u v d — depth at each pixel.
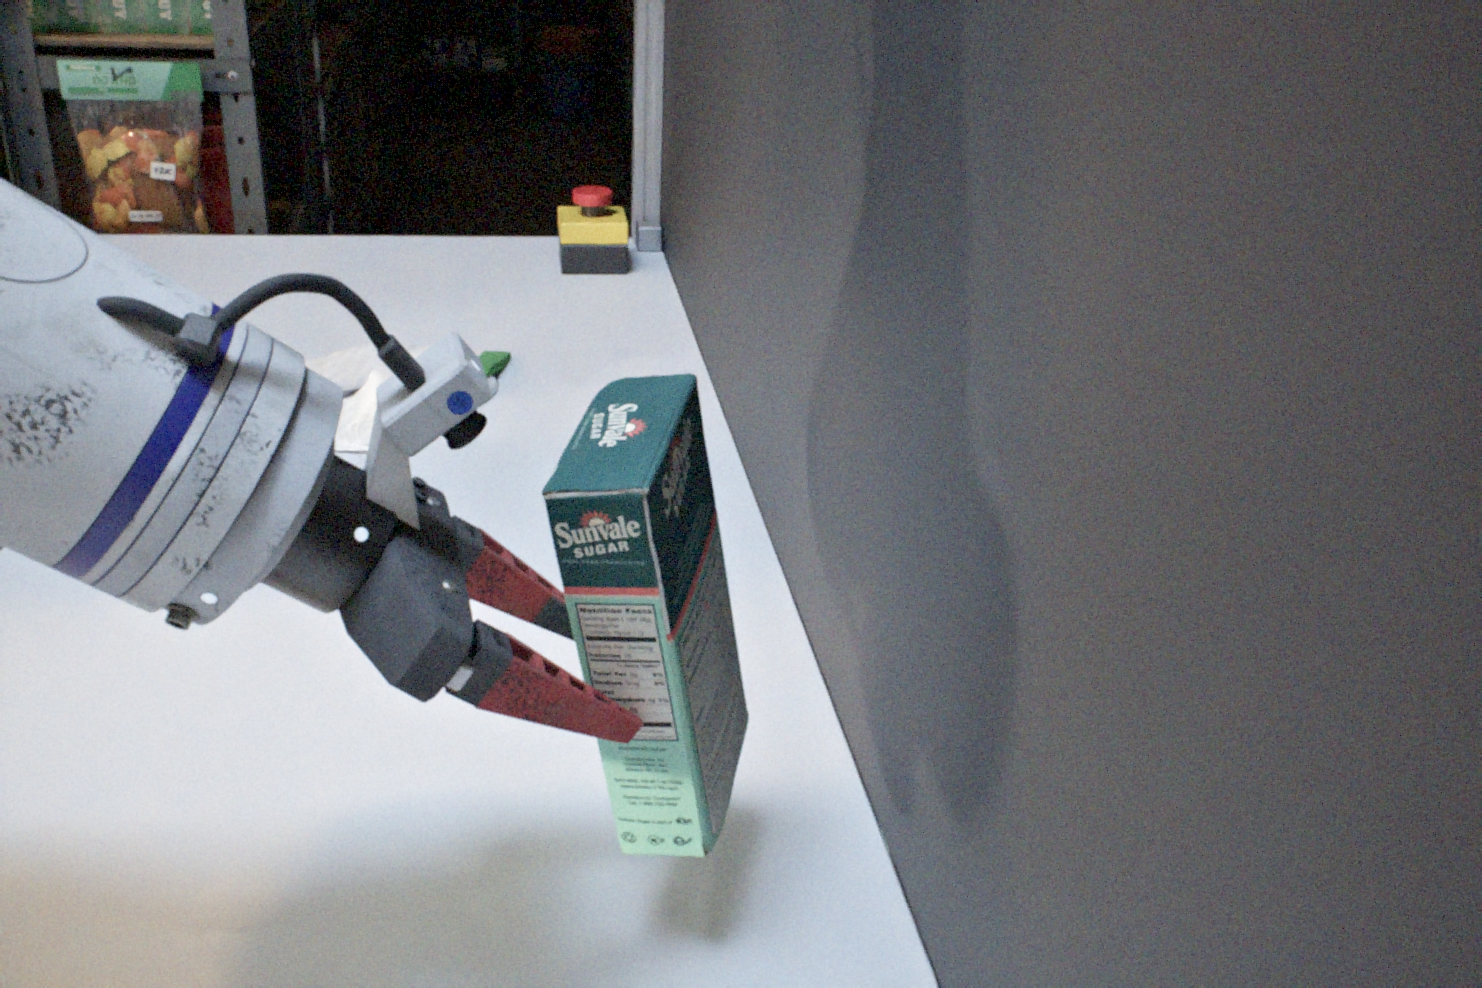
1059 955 0.439
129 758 0.675
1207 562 0.339
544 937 0.581
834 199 0.715
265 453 0.429
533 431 1.055
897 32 0.593
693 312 1.275
